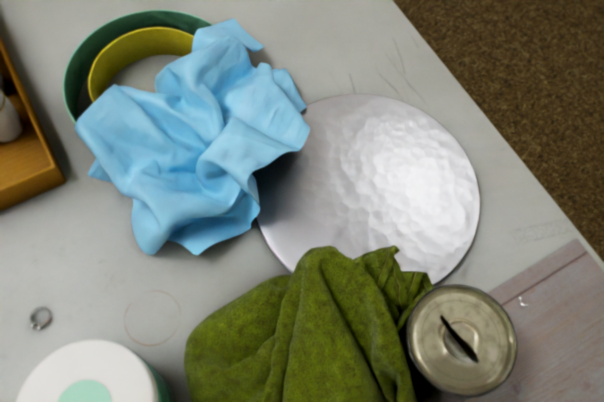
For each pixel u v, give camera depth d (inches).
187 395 22.74
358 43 30.77
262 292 23.14
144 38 28.27
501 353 20.51
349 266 22.06
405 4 71.02
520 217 27.02
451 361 20.27
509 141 63.53
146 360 23.20
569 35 70.63
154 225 23.54
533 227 26.84
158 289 24.45
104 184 26.34
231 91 26.00
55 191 26.03
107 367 18.92
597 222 60.00
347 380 20.57
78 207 25.78
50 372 18.75
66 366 18.86
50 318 23.54
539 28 70.80
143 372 18.93
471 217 26.41
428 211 26.40
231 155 22.65
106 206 25.89
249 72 26.81
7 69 28.44
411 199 26.60
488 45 69.12
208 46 24.99
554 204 27.43
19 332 23.33
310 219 25.84
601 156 63.49
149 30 27.88
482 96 65.87
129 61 29.05
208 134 24.34
